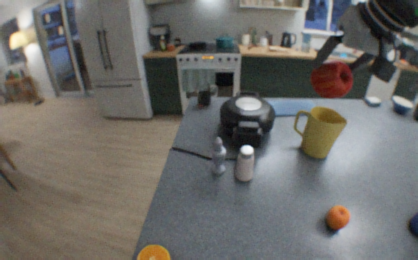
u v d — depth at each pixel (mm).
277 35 2449
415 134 585
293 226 365
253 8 2302
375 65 164
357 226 323
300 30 2380
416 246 206
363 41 188
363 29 170
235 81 2156
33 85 3239
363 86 2063
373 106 855
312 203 414
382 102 893
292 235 345
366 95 2111
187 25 2490
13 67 3026
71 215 1137
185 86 2167
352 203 386
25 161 1596
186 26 2498
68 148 1897
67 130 2239
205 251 330
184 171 549
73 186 1410
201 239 356
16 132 2116
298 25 2343
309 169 524
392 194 370
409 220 273
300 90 2193
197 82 2134
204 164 575
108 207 1269
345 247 286
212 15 2398
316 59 283
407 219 282
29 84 3237
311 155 569
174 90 2331
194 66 2106
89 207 1240
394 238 256
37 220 1004
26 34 2628
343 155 557
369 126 691
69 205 1219
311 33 2368
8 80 2956
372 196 387
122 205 1303
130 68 2080
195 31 2526
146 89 2304
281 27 2387
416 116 670
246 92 839
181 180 517
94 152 1867
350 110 830
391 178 421
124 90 2235
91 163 1709
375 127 679
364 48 199
